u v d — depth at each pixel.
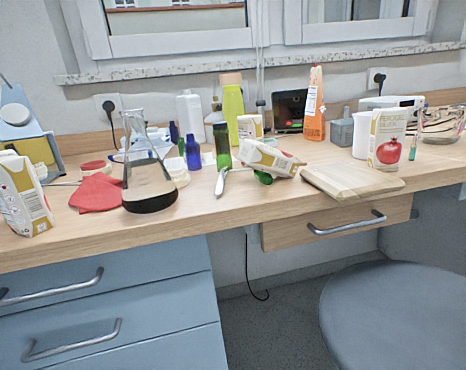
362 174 0.392
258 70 0.852
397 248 1.209
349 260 1.347
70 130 0.859
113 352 0.446
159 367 0.481
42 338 0.405
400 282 0.521
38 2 0.734
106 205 0.403
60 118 0.841
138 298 0.419
